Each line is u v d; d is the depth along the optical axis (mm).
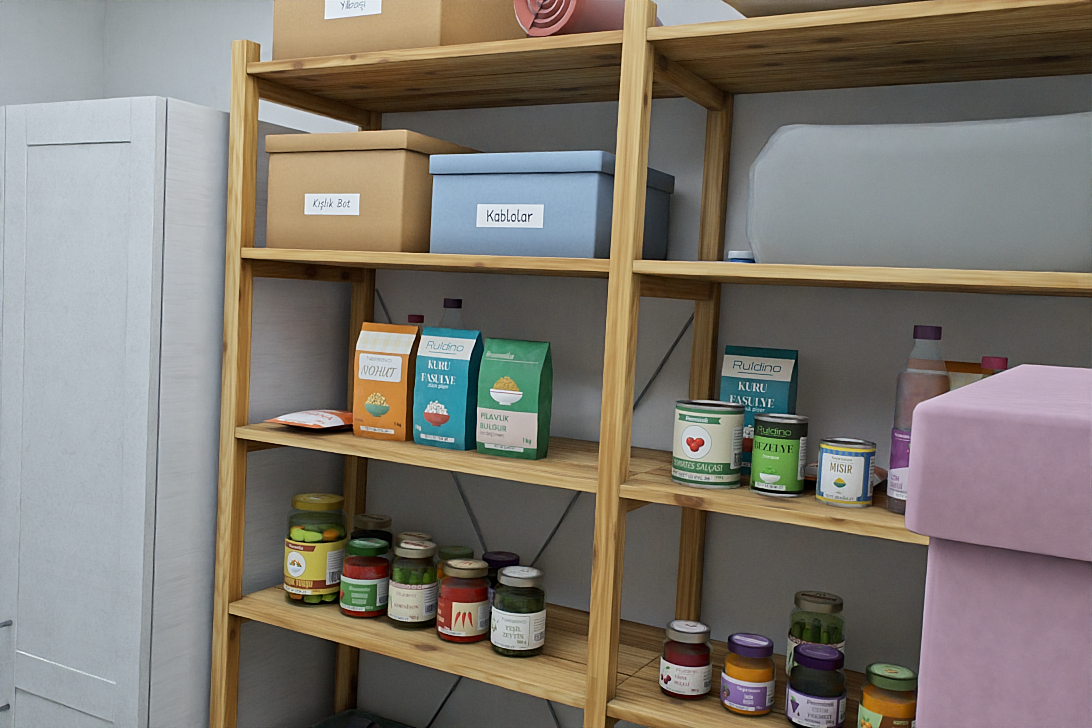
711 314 1735
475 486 2030
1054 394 281
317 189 1751
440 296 2057
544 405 1639
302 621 1762
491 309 1998
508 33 1791
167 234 1726
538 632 1646
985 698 229
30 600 1897
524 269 1562
